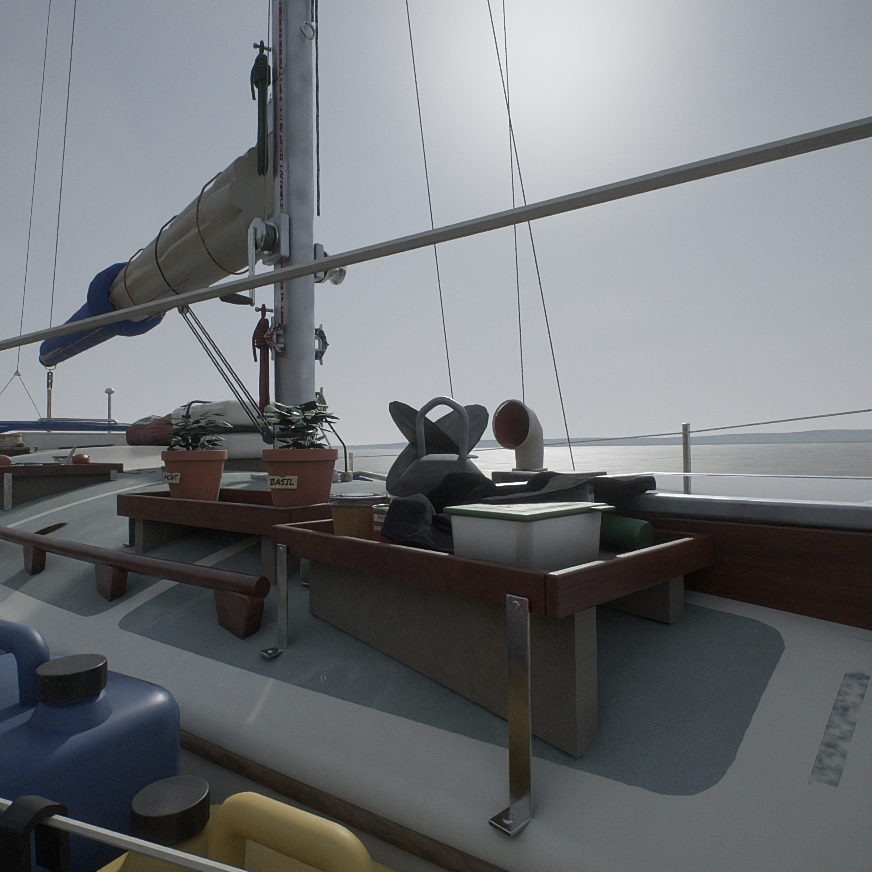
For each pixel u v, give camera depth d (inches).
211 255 82.71
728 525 24.83
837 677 19.58
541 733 20.16
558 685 19.67
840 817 15.73
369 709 23.73
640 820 17.11
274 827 14.50
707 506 25.39
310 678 26.34
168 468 46.38
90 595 40.50
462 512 21.51
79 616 37.97
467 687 22.69
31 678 20.52
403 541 24.51
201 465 46.18
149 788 17.30
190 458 45.63
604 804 17.80
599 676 22.16
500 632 21.51
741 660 21.24
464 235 9.61
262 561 35.89
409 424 54.25
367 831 19.95
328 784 21.46
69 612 38.91
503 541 20.25
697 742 18.70
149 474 87.97
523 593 18.48
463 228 9.50
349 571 28.39
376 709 23.63
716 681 20.62
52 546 45.04
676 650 22.45
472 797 19.13
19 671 20.55
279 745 23.32
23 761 17.22
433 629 24.09
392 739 22.10
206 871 11.64
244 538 44.09
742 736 18.48
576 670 19.22
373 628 27.00
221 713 25.77
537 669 20.30
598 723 20.29
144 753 20.14
